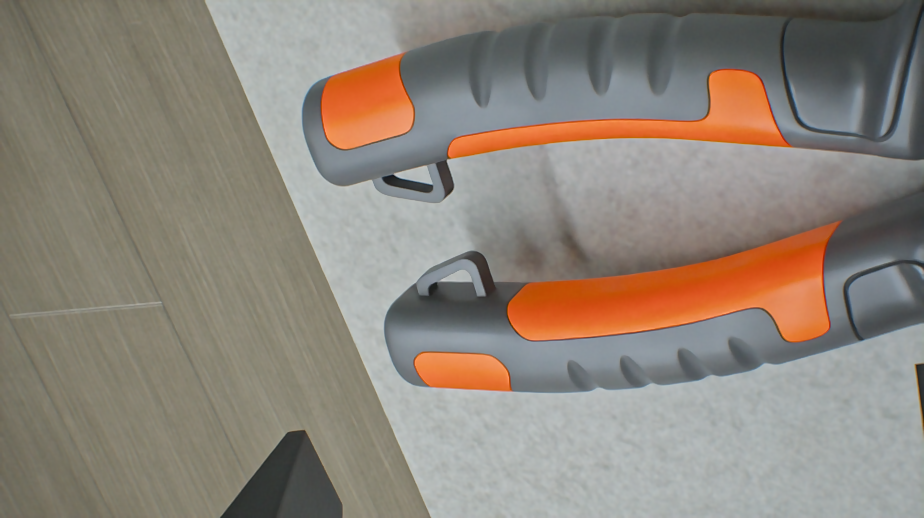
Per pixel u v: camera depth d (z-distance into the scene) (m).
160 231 1.561
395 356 0.312
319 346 1.528
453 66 0.279
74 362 1.736
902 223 0.258
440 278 0.309
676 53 0.259
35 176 1.614
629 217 0.307
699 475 0.330
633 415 0.331
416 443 0.368
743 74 0.254
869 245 0.260
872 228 0.262
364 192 0.338
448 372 0.309
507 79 0.273
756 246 0.295
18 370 1.796
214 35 1.398
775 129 0.255
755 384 0.311
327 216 0.347
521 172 0.314
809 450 0.312
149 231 1.569
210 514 1.748
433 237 0.334
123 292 1.635
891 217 0.261
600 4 0.287
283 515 0.130
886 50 0.242
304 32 0.324
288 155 0.343
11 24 1.521
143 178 1.535
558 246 0.319
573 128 0.271
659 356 0.285
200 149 1.477
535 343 0.296
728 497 0.329
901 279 0.258
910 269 0.255
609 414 0.334
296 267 1.490
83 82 1.511
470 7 0.301
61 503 1.885
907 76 0.239
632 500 0.343
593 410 0.336
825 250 0.266
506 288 0.307
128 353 1.681
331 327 1.506
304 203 0.348
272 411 1.610
